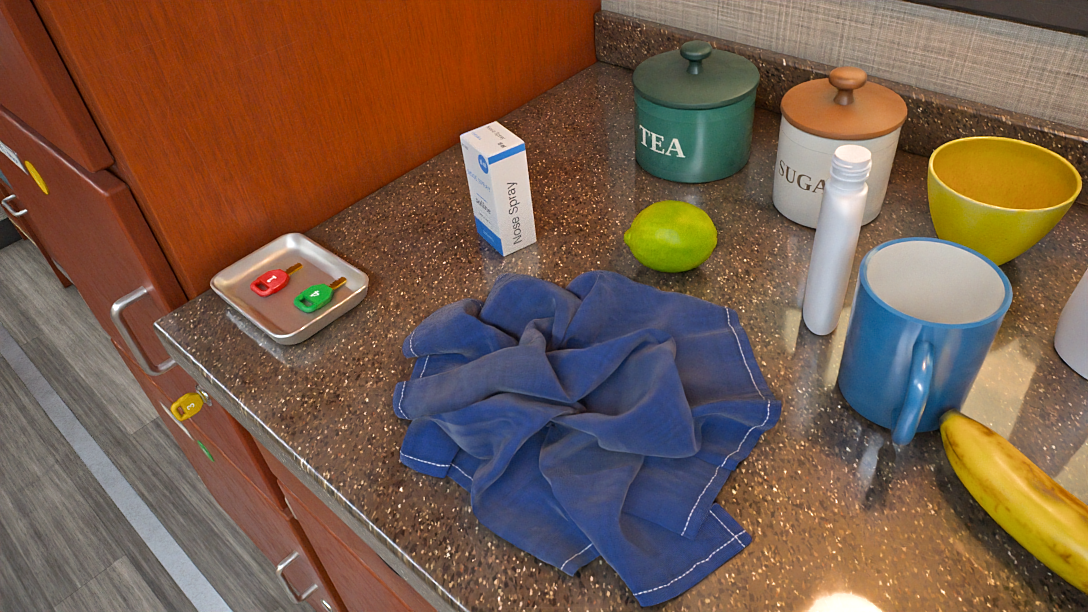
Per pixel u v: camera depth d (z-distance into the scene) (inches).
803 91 24.50
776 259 24.15
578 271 24.60
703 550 16.89
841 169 18.59
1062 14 22.59
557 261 25.08
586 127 31.49
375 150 28.78
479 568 17.12
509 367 18.80
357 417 20.81
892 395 18.02
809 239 24.74
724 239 25.14
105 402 72.81
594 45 35.78
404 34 27.60
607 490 17.40
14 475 67.01
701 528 17.30
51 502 64.42
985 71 25.30
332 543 29.27
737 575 16.43
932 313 19.50
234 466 37.71
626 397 19.84
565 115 32.42
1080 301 19.02
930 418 18.20
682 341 21.57
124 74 21.16
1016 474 15.91
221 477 44.59
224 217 25.25
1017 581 15.73
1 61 22.92
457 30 29.34
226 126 24.01
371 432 20.36
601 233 26.00
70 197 27.60
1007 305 16.47
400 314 23.82
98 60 20.52
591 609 16.17
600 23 34.68
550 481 17.86
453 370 20.15
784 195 25.26
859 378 18.60
